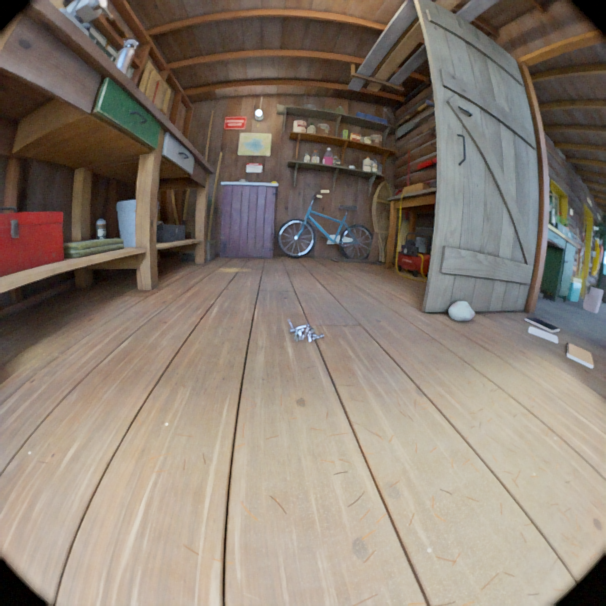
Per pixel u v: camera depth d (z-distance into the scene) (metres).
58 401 0.248
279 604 0.080
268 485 0.229
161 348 0.526
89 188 0.874
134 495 0.164
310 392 0.431
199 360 0.502
